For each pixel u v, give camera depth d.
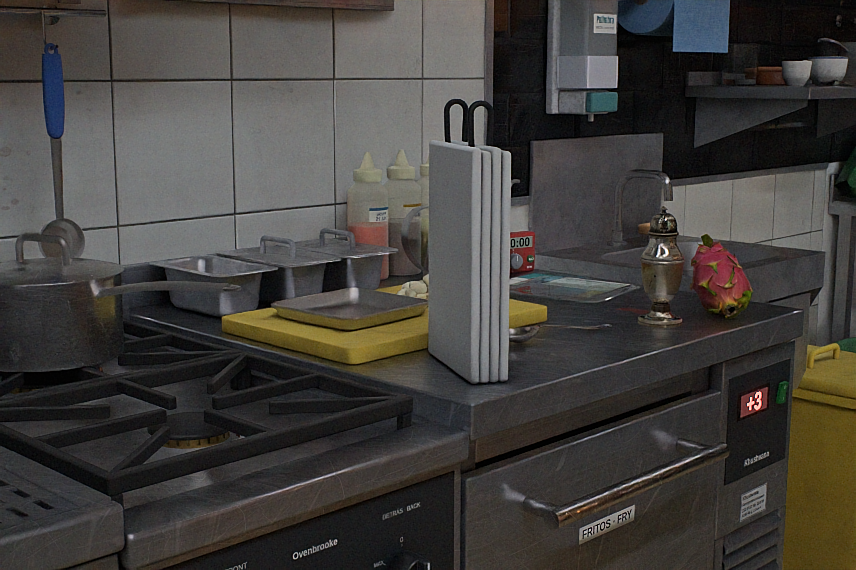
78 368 1.373
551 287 1.836
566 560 1.390
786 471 1.758
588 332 1.559
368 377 1.334
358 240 1.917
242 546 1.048
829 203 3.227
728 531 1.658
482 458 1.294
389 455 1.153
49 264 1.399
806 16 3.020
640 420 1.464
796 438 2.586
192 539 0.995
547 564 1.365
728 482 1.637
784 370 1.711
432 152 1.384
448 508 1.236
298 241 1.895
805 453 2.576
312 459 1.138
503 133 2.262
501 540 1.300
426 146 2.121
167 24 1.718
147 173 1.726
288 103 1.891
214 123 1.797
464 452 1.226
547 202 2.361
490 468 1.282
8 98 1.564
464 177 1.283
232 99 1.816
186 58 1.748
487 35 2.187
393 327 1.492
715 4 2.418
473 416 1.229
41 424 1.317
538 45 2.302
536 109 2.321
